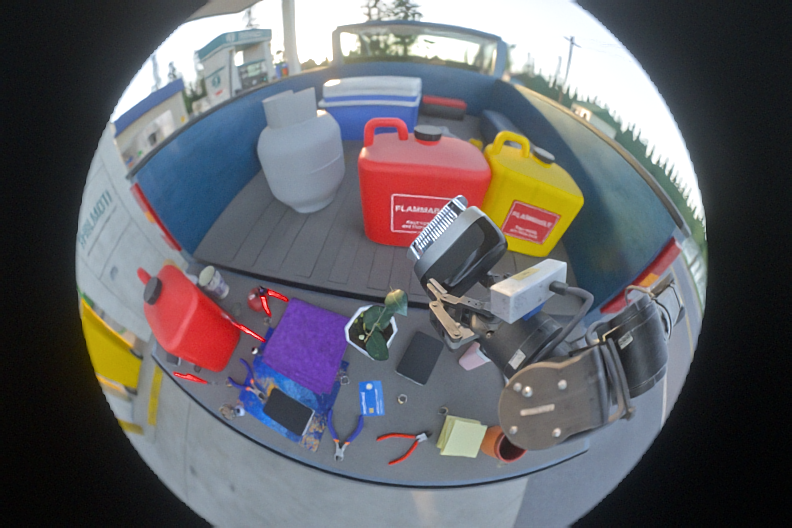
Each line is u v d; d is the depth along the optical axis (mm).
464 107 1478
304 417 365
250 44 1289
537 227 562
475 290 595
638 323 67
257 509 453
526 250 651
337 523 524
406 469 314
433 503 653
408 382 445
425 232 340
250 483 601
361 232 720
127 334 874
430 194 504
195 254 664
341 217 770
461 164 454
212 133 602
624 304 396
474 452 291
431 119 1551
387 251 672
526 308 141
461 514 565
